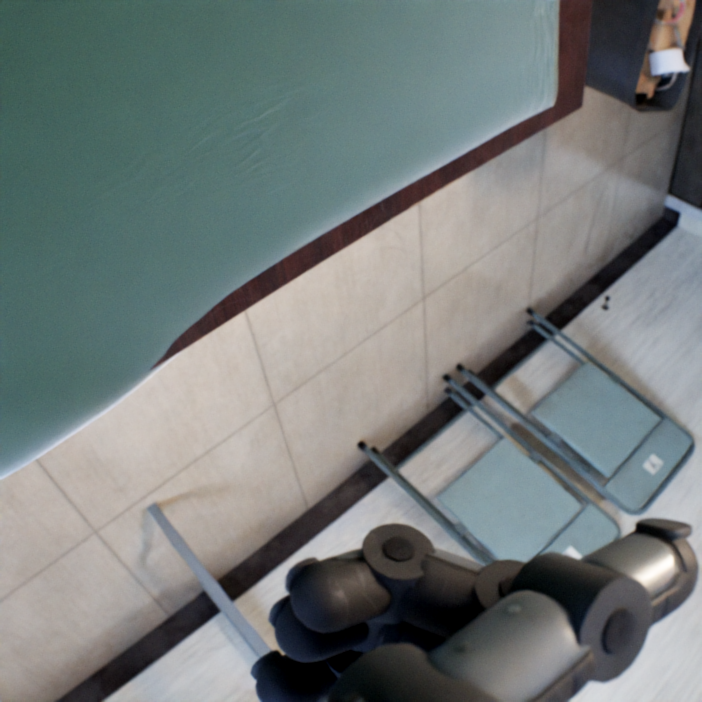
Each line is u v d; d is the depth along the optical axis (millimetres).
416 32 470
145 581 1841
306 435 2011
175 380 1521
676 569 105
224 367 1612
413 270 1938
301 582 126
